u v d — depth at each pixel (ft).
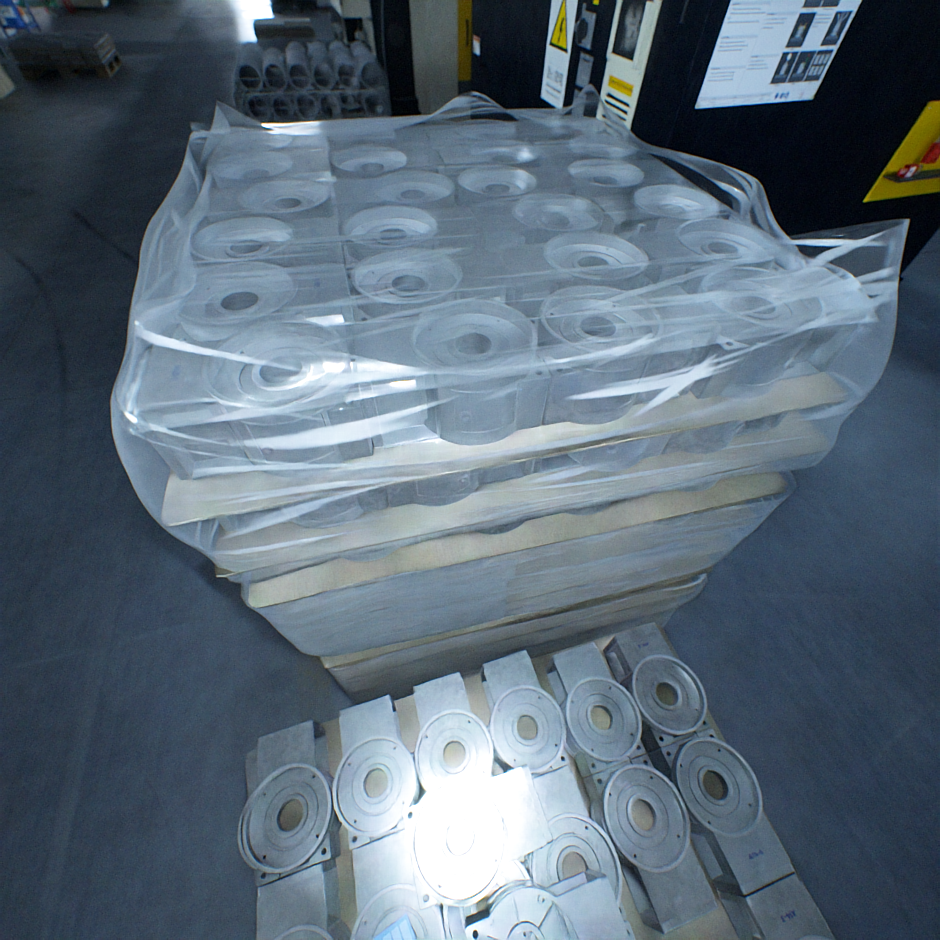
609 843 2.910
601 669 3.585
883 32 4.269
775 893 2.792
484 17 7.802
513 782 2.756
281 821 3.276
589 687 3.554
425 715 3.351
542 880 2.841
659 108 4.468
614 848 2.897
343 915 2.981
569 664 3.602
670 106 4.332
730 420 2.240
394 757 3.231
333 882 3.065
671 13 4.107
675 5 4.049
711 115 4.351
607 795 3.067
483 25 7.907
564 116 4.126
